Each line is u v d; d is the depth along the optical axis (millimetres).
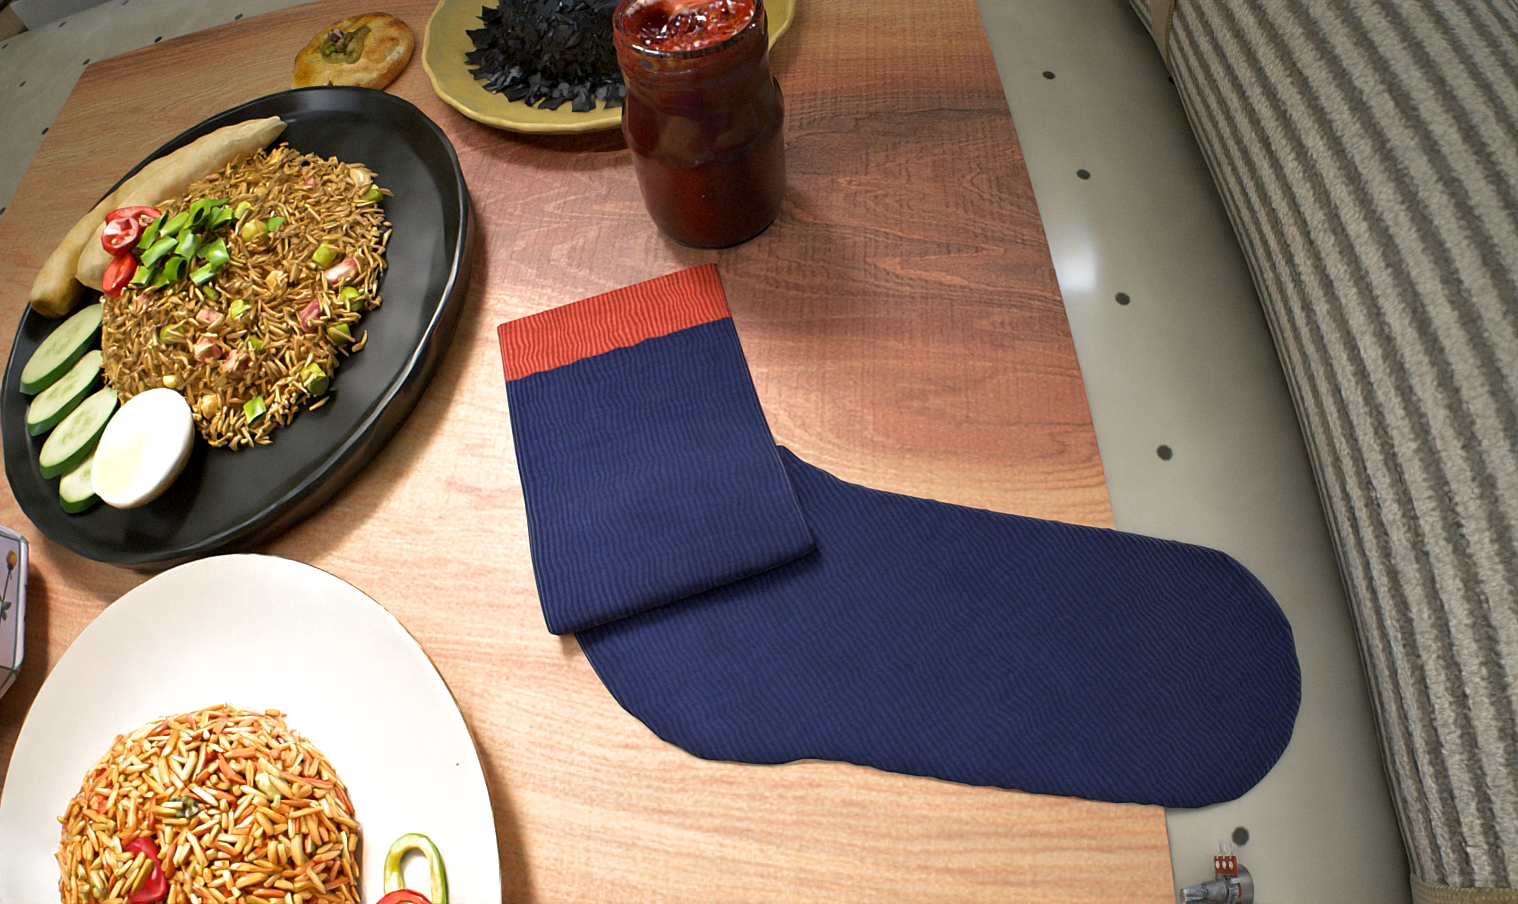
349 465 289
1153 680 268
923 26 414
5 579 250
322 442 296
